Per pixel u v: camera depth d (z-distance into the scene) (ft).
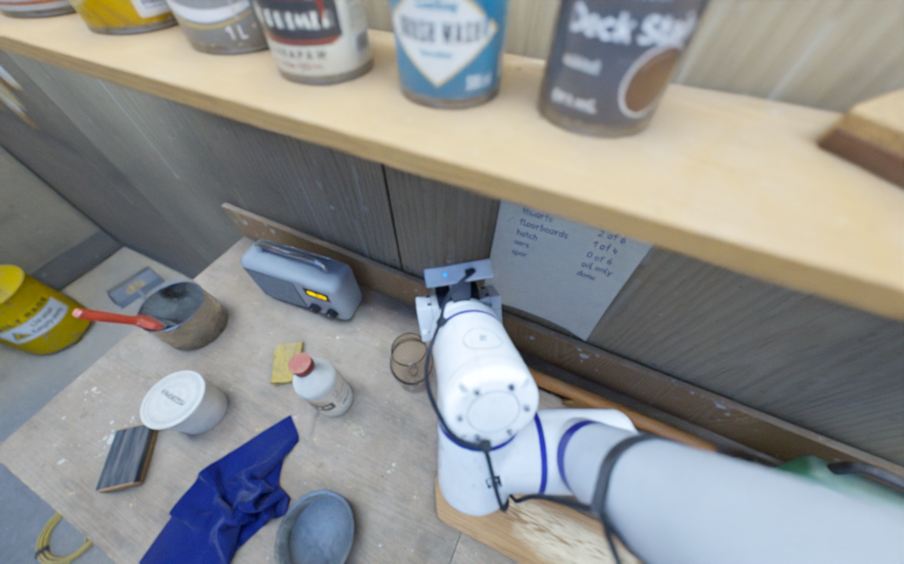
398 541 1.803
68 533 4.036
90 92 2.499
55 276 6.031
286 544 1.759
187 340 2.354
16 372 5.249
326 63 0.870
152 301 2.396
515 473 1.194
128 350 2.469
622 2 0.566
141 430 2.052
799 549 0.392
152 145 2.717
